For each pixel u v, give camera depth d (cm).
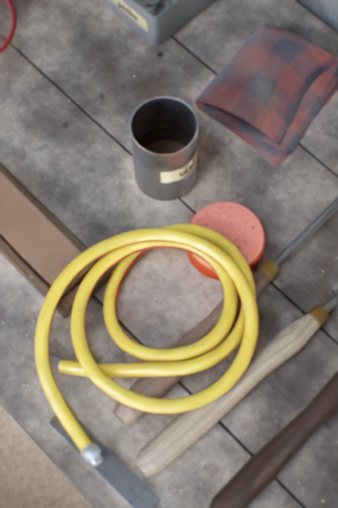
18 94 111.3
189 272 101.5
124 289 100.8
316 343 98.0
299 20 115.0
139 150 96.3
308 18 115.1
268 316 99.3
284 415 94.9
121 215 104.5
